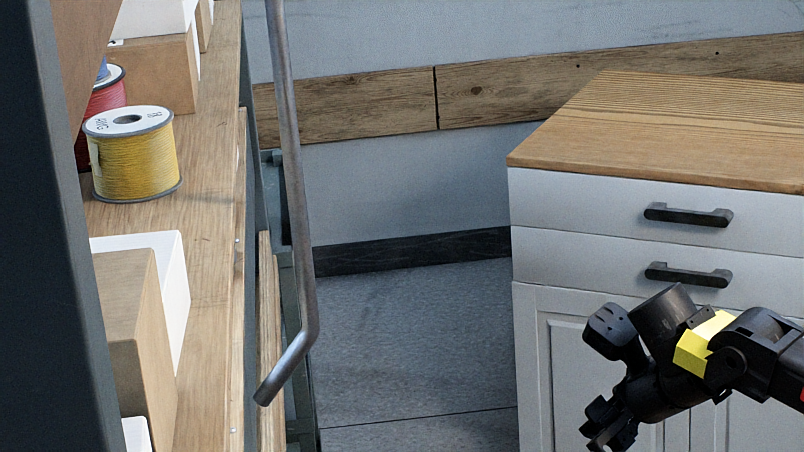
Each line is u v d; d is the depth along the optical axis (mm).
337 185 4395
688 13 4257
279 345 2122
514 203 3082
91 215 1435
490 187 4434
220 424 1053
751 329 1416
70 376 501
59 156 477
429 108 4300
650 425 3153
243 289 1647
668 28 4272
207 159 1549
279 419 1929
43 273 485
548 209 3052
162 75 1669
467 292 4331
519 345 3218
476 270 4461
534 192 3051
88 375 502
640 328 1488
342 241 4469
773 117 3137
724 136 3055
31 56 455
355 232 4461
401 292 4369
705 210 2897
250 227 1953
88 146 1464
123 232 1389
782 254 2862
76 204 501
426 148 4369
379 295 4363
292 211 1408
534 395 3254
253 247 1977
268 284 2134
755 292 2921
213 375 1120
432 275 4456
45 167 470
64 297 489
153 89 1675
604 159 2988
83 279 500
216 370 1127
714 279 2907
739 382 1429
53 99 475
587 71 4288
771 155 2938
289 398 2812
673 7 4247
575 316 3133
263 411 1807
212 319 1206
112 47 1656
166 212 1425
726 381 1431
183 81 1674
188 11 1710
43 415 506
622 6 4235
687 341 1452
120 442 542
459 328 4131
